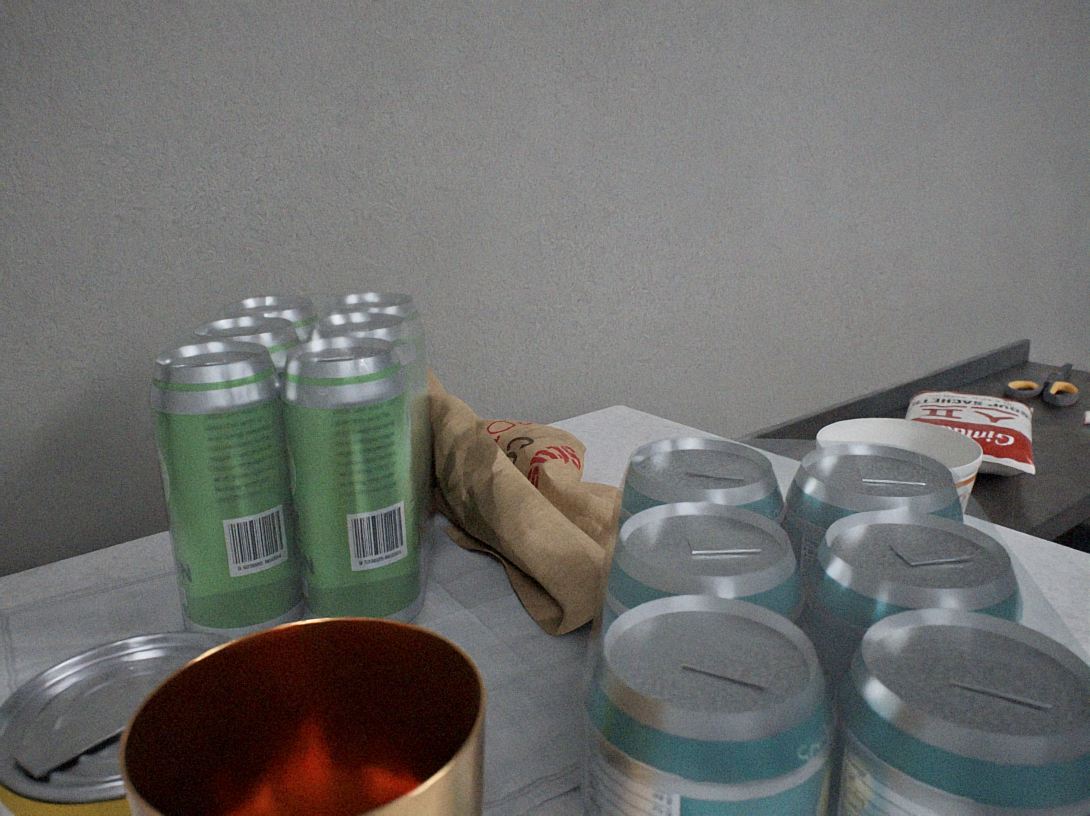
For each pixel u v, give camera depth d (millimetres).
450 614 465
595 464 663
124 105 553
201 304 608
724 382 963
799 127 949
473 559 522
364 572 413
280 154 619
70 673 283
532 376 799
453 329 737
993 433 930
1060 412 1144
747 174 915
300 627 240
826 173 994
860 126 1013
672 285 883
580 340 824
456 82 690
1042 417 1128
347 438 394
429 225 702
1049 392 1178
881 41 1003
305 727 246
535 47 727
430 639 234
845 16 956
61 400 567
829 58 955
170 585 502
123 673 283
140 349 590
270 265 631
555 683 406
